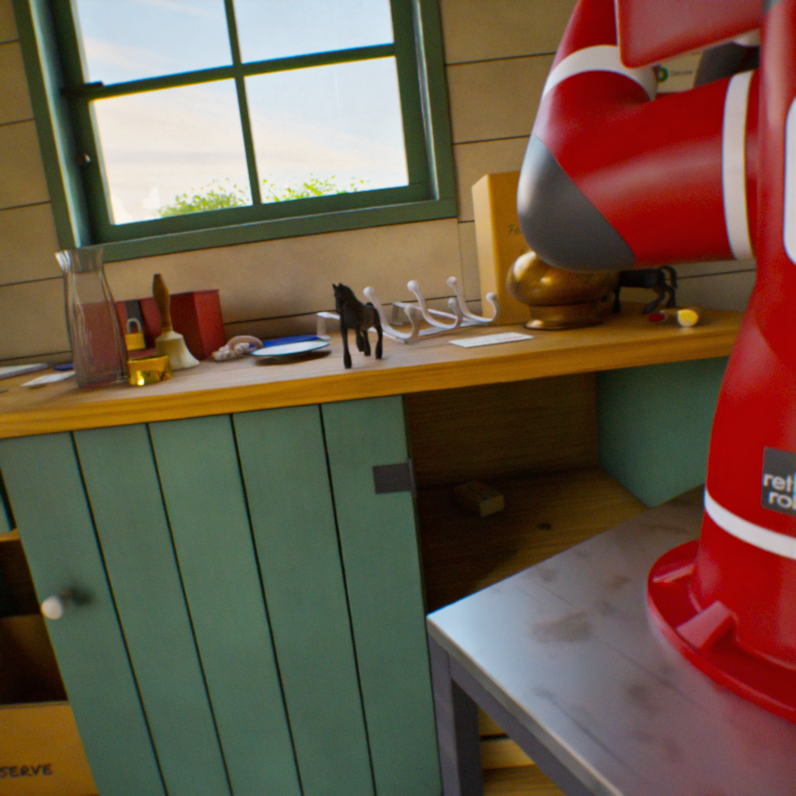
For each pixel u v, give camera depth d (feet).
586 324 2.434
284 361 2.520
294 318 3.815
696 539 1.405
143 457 2.170
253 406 2.034
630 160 1.196
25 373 3.452
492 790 2.797
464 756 1.307
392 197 3.839
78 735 2.946
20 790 3.029
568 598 1.285
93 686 2.403
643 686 0.985
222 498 2.198
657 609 1.152
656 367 2.959
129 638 2.348
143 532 2.239
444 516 3.456
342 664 2.357
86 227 3.861
